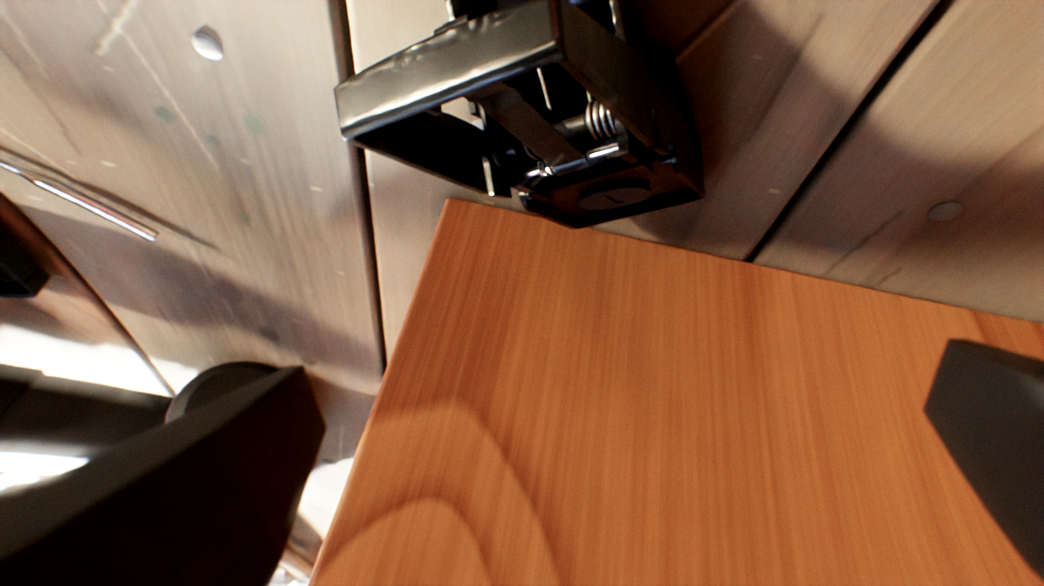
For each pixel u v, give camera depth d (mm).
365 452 149
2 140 222
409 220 221
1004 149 164
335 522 139
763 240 208
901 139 164
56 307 316
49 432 327
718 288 199
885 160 170
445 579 136
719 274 202
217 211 235
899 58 152
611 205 169
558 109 167
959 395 61
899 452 173
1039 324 210
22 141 221
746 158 176
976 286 204
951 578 155
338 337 301
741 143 172
